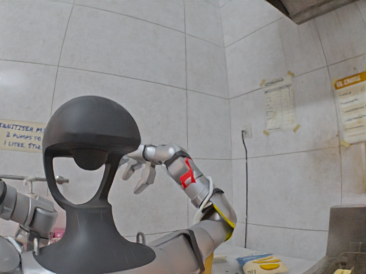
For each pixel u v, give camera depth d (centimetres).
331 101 85.3
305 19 92.5
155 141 110.3
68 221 24.6
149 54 115.1
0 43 75.2
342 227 67.5
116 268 22.2
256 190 117.1
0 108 74.4
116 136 23.9
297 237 92.0
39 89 84.5
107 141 23.4
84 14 98.4
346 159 77.7
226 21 145.5
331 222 72.1
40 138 82.7
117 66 105.0
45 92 85.8
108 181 32.4
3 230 67.9
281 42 108.6
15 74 78.9
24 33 81.7
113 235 25.0
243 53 131.9
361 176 70.8
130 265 23.4
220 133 132.6
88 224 23.9
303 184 94.3
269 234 105.8
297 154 98.9
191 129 122.2
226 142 134.1
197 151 122.3
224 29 147.0
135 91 108.3
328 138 85.9
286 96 105.7
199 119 126.0
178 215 111.0
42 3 86.7
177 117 118.7
